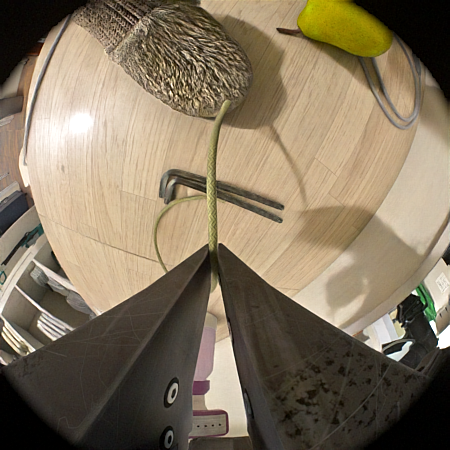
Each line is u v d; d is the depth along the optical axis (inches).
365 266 5.72
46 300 26.26
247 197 5.00
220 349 18.44
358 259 6.31
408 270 3.09
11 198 22.58
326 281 8.13
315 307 8.16
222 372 15.13
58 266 36.91
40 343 13.95
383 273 4.49
